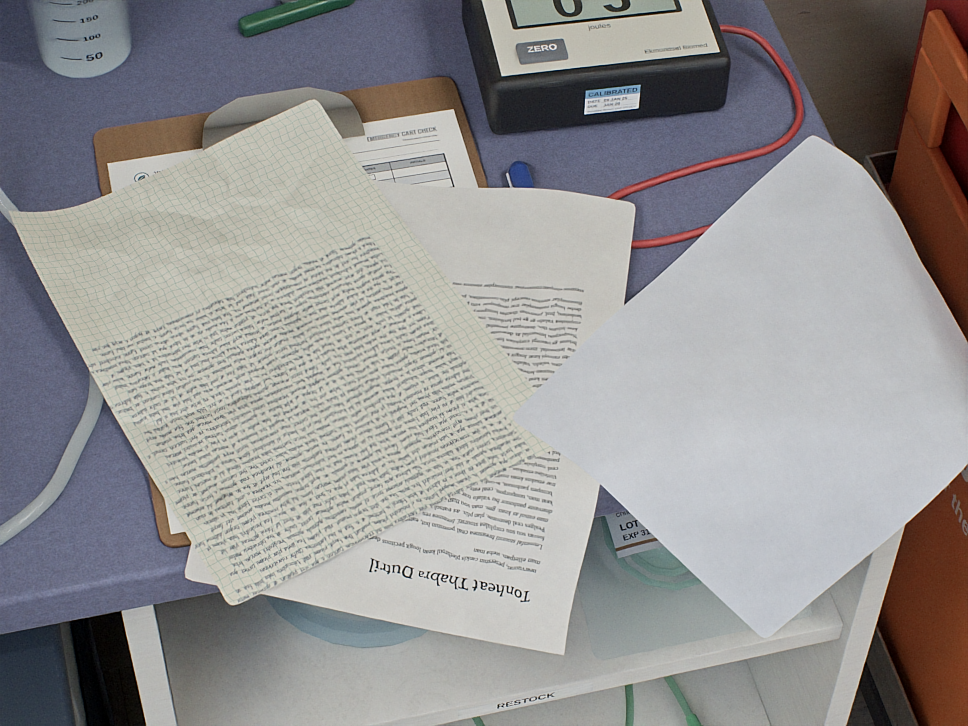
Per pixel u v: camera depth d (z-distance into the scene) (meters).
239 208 1.313
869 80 1.784
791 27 1.714
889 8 1.724
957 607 1.716
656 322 1.257
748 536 1.223
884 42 1.753
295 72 1.393
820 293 1.275
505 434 1.210
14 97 1.376
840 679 1.486
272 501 1.181
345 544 1.166
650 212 1.322
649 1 1.366
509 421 1.216
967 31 1.549
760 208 1.318
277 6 1.413
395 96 1.376
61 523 1.176
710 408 1.216
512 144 1.355
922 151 1.615
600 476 1.198
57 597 1.152
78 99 1.376
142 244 1.295
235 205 1.315
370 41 1.411
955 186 1.585
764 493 1.216
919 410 1.229
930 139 1.599
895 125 1.835
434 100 1.374
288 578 1.154
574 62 1.332
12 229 1.307
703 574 1.229
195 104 1.374
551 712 1.679
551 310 1.260
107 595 1.162
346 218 1.309
